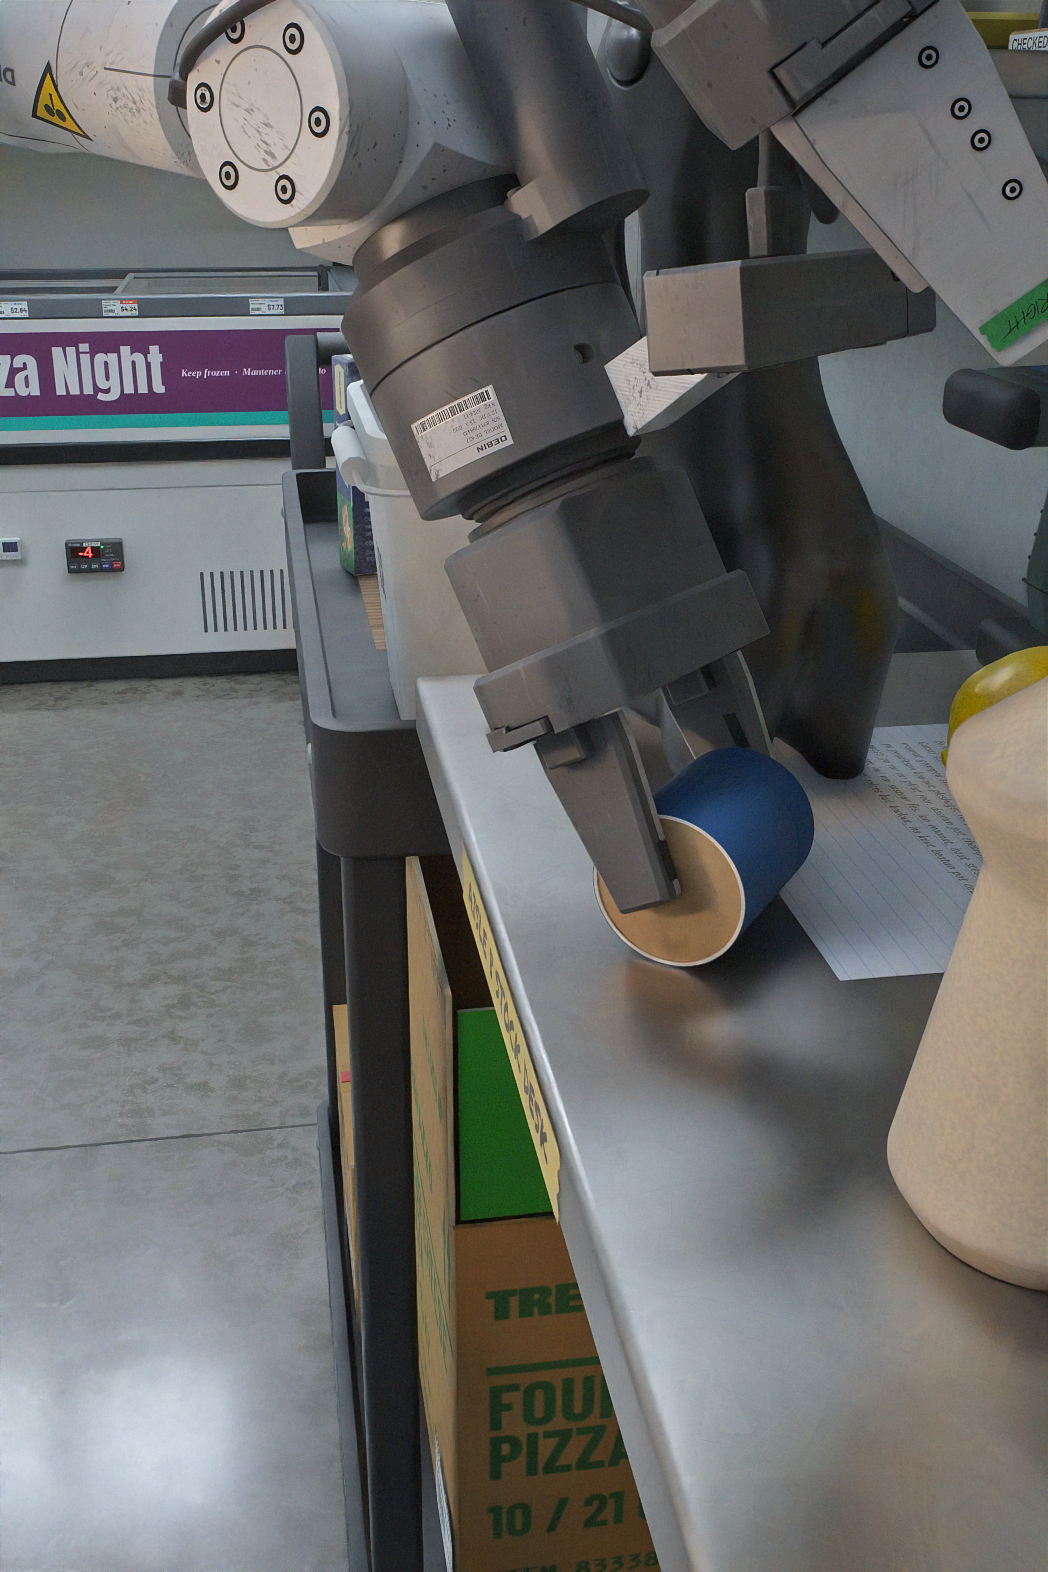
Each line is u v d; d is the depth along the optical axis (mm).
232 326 3269
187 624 3499
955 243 281
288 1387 1560
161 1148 1923
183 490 3384
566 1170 404
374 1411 976
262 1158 1906
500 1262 956
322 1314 1656
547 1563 1061
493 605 478
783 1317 349
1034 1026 336
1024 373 709
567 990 481
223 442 3342
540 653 455
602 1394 1010
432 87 456
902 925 520
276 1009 2227
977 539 1128
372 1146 899
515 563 469
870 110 272
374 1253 928
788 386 575
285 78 440
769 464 570
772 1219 381
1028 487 1049
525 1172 938
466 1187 935
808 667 598
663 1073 439
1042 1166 341
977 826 332
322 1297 1680
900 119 273
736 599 514
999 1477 308
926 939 511
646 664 467
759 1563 289
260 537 3450
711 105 277
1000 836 325
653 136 558
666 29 274
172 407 3312
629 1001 475
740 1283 359
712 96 276
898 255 372
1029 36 883
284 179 451
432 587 796
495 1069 906
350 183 449
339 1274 1385
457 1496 1032
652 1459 320
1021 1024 338
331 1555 1377
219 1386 1561
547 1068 442
